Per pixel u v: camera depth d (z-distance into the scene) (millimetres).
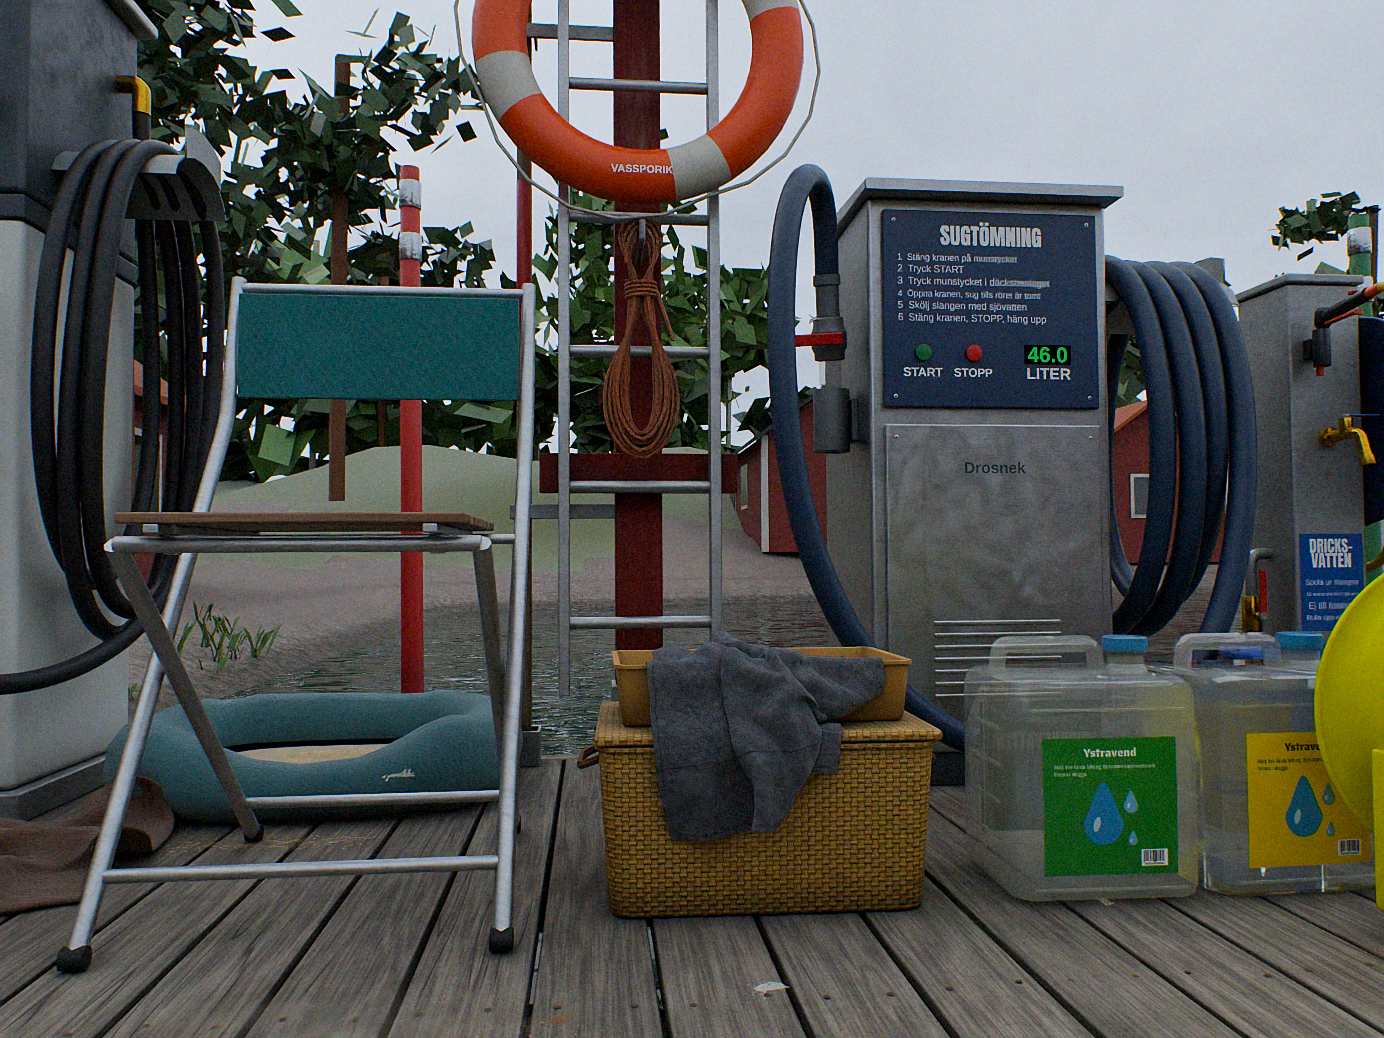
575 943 1064
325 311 1444
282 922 1129
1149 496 1775
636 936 1082
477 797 1428
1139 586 1818
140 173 1699
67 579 1598
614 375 1879
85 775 1754
